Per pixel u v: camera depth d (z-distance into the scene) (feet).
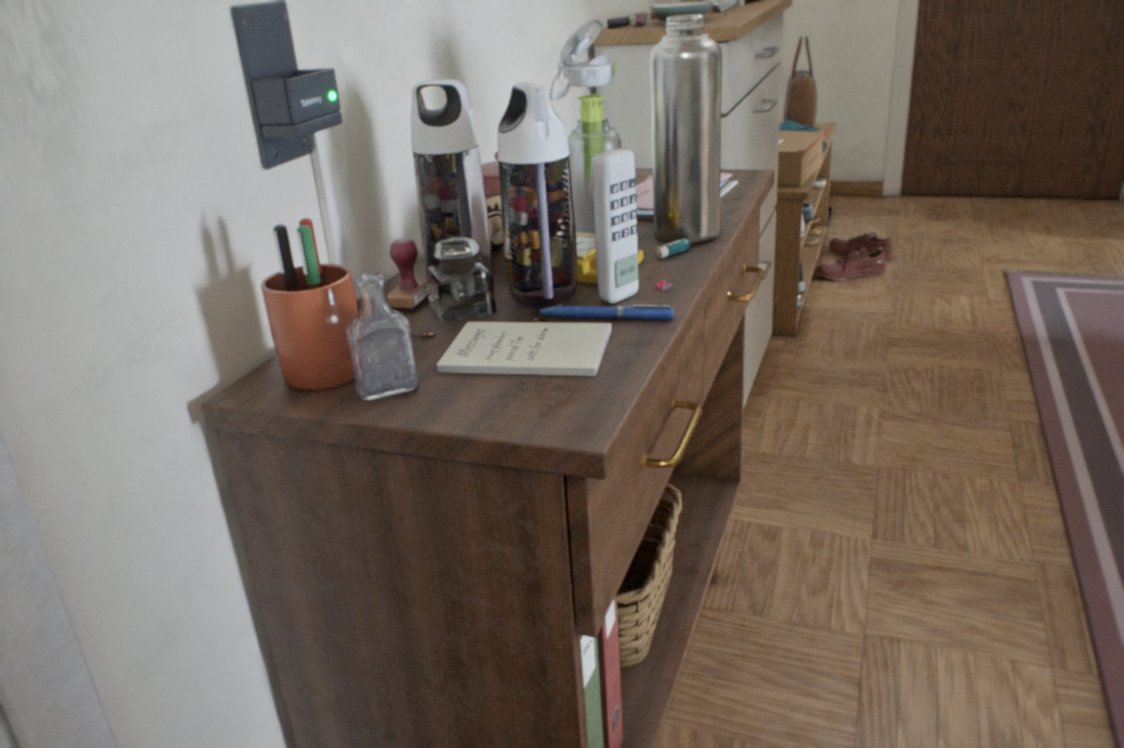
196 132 2.640
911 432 7.439
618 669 3.681
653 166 3.726
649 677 4.177
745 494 6.777
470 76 4.259
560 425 2.407
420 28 3.787
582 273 3.382
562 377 2.675
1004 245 11.502
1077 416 7.461
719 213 3.786
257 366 2.992
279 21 2.901
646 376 2.643
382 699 3.017
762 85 6.902
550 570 2.524
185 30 2.565
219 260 2.778
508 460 2.370
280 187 3.021
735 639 5.389
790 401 8.071
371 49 3.457
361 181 3.473
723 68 5.513
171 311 2.610
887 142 13.602
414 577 2.721
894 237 12.092
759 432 7.606
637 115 5.807
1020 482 6.680
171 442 2.656
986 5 12.488
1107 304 9.528
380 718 3.063
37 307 2.197
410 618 2.803
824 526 6.349
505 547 2.545
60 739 2.311
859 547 6.108
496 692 2.811
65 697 2.314
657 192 3.738
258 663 3.138
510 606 2.635
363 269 3.541
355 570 2.796
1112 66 12.289
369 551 2.740
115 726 2.550
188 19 2.572
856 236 11.487
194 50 2.604
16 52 2.086
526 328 2.971
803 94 10.688
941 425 7.510
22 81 2.107
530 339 2.885
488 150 4.516
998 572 5.780
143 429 2.550
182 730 2.809
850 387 8.238
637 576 4.732
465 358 2.783
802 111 10.762
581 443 2.312
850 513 6.469
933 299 10.021
